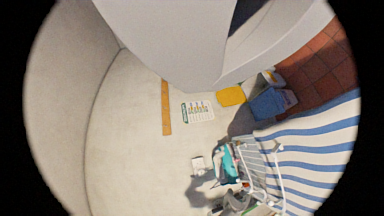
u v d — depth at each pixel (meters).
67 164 0.211
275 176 0.173
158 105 0.746
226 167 0.426
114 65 0.946
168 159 0.545
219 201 0.399
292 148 0.144
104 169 0.402
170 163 0.532
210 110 0.779
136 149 0.542
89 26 0.435
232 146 0.482
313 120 0.098
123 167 0.453
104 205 0.236
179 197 0.409
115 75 0.860
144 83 0.846
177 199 0.399
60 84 0.275
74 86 0.413
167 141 0.609
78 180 0.232
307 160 0.092
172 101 0.782
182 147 0.601
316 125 0.089
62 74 0.284
